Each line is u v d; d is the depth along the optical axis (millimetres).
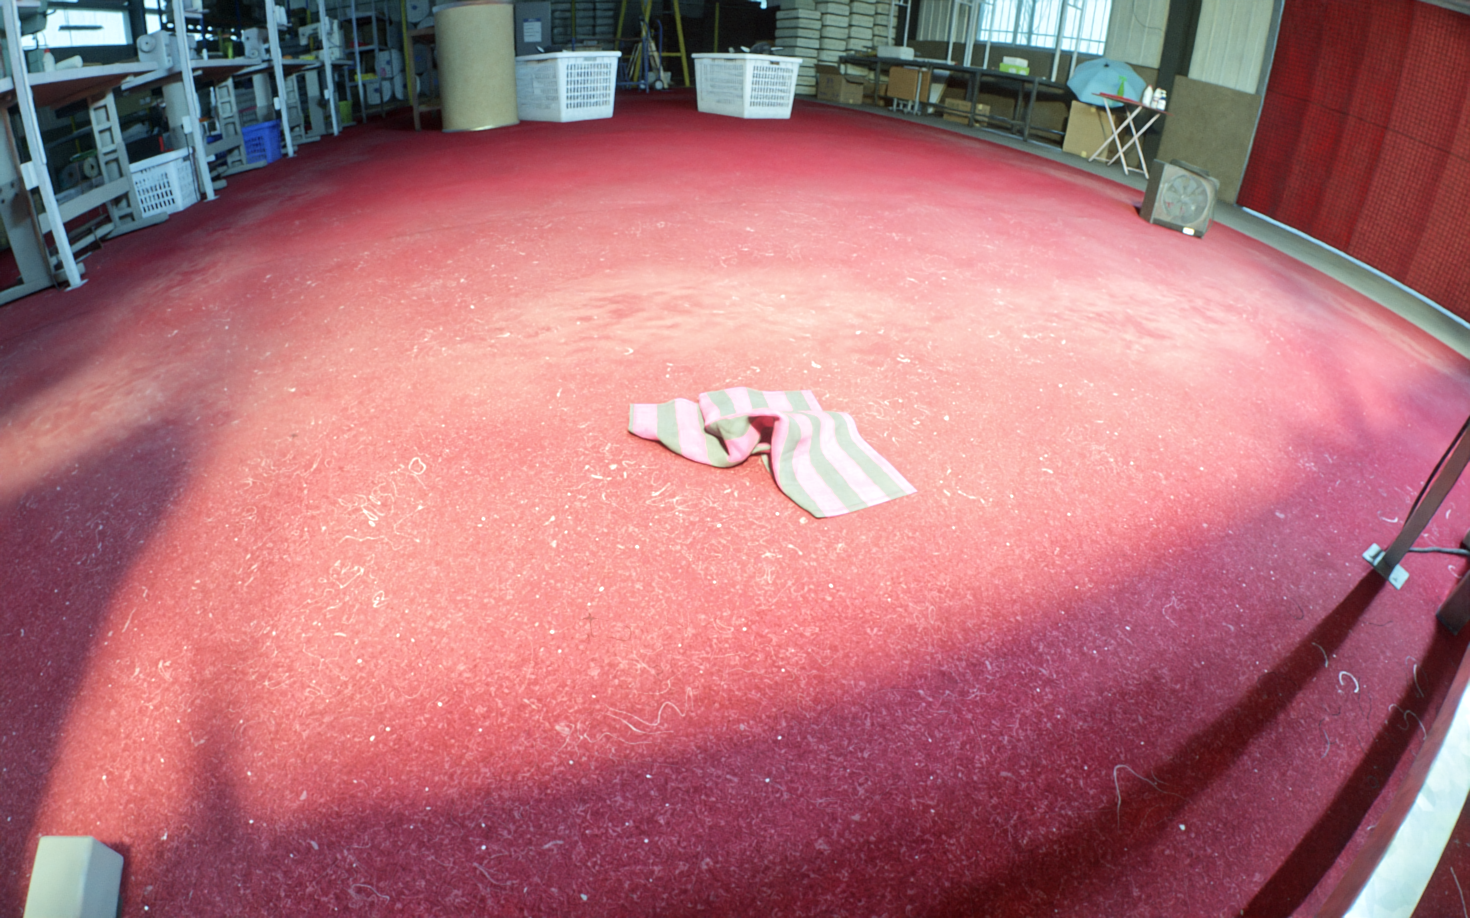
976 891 306
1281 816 313
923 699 422
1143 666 439
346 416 695
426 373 786
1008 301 1127
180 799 300
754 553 540
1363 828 286
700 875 318
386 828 320
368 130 4642
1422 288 3019
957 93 8011
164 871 257
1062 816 342
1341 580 513
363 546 519
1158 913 277
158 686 367
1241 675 423
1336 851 278
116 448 622
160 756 321
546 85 3751
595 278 1092
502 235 1343
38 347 936
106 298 1174
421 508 566
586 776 367
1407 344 1538
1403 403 1003
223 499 556
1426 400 1058
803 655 454
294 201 1942
